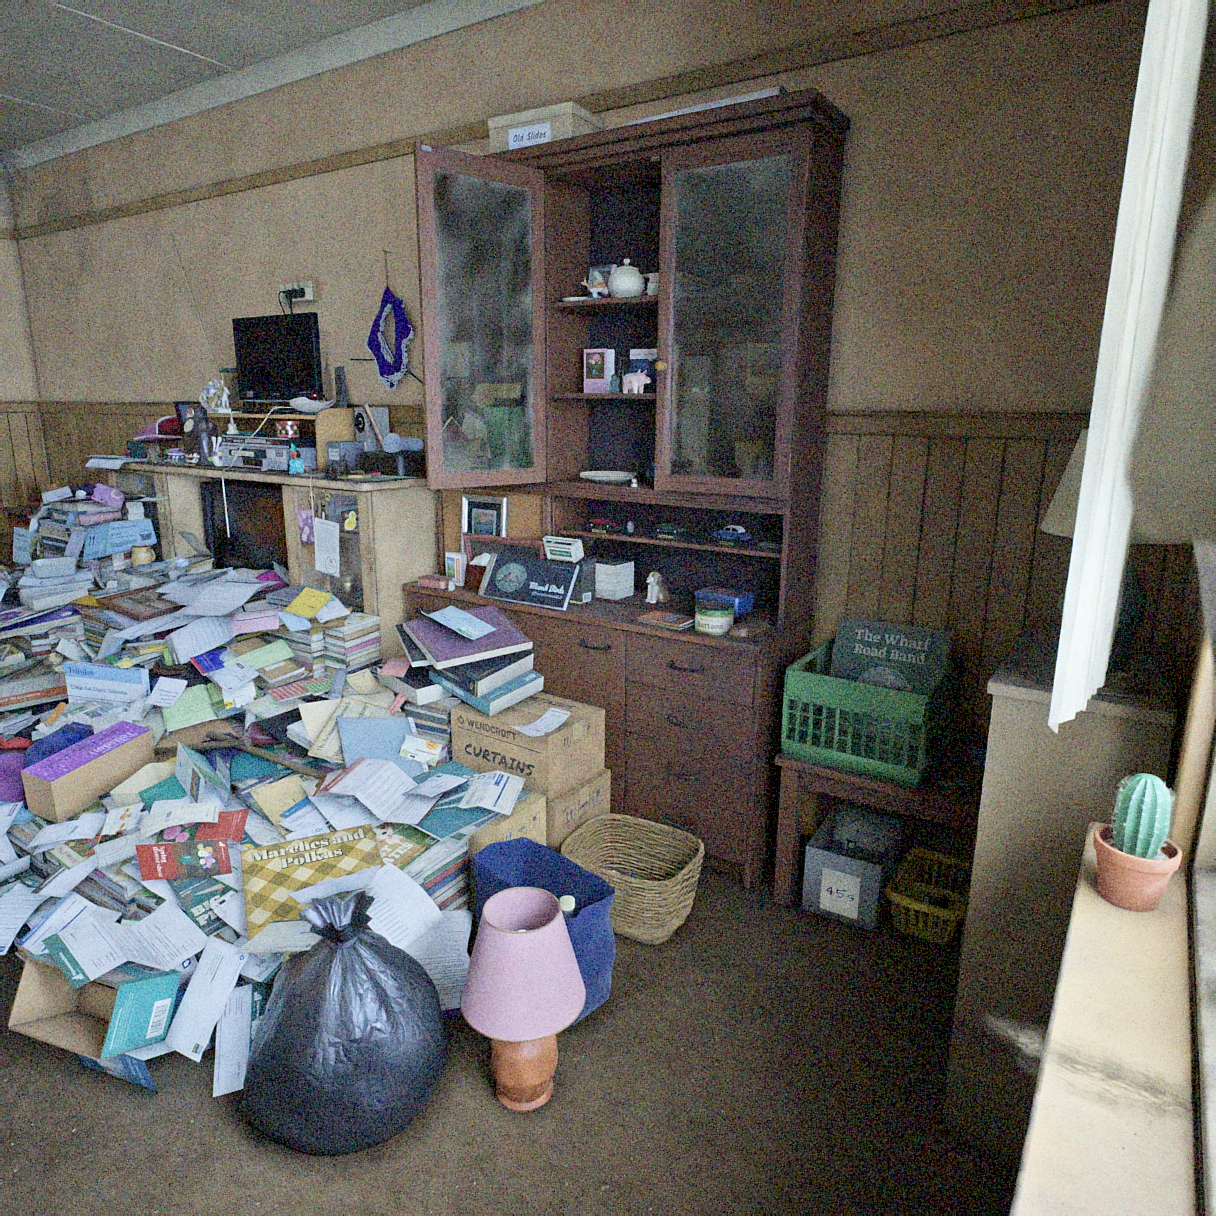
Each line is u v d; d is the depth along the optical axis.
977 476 2.265
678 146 2.295
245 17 3.030
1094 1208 0.622
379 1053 1.547
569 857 2.233
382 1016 1.562
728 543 2.537
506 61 2.860
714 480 2.400
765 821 2.485
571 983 1.612
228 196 3.811
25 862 2.260
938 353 2.273
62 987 1.813
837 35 2.265
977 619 2.334
